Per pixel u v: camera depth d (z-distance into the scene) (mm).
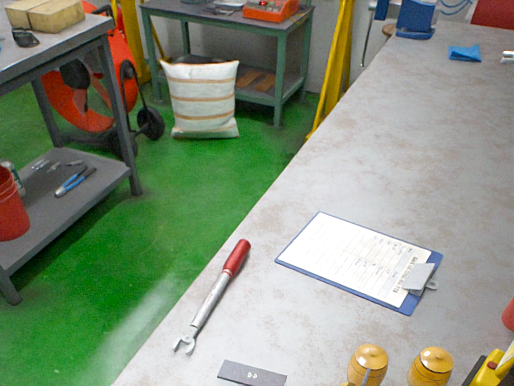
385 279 914
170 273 2204
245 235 1007
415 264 944
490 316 860
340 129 1329
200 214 2513
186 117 2878
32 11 1784
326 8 3107
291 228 1025
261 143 3028
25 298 2084
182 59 3462
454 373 774
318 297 886
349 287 898
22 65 1646
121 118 2262
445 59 1691
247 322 842
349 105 1432
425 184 1148
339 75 2941
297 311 862
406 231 1023
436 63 1665
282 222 1039
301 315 855
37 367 1838
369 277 917
